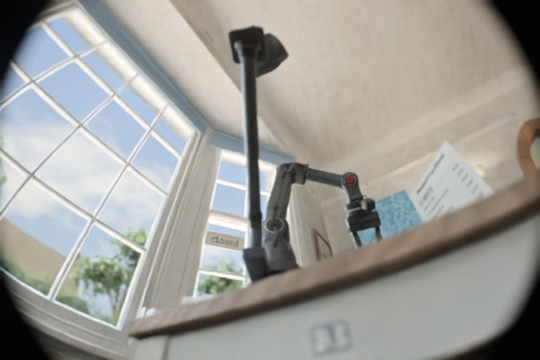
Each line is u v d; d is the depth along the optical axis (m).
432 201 0.454
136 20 1.539
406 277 0.238
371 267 0.244
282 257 0.505
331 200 2.511
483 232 0.211
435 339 0.190
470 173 0.370
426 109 2.358
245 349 0.283
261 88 2.190
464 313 0.189
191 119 1.877
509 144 1.786
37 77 0.993
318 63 2.066
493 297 0.182
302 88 2.207
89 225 0.973
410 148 2.379
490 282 0.191
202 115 1.996
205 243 1.359
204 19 1.791
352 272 0.250
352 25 1.867
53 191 0.896
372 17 1.825
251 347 0.280
